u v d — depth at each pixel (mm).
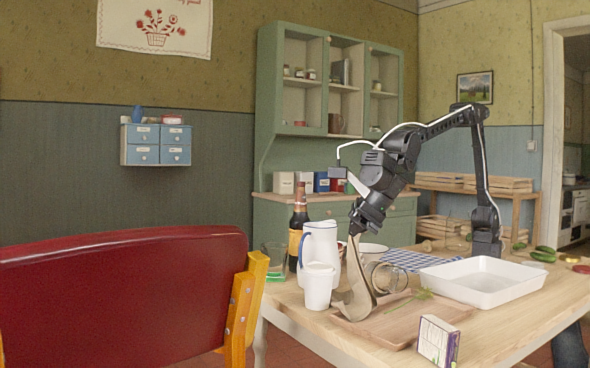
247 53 2791
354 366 826
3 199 2010
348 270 958
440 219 3515
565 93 5844
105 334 661
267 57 2686
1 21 1932
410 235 3148
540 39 2754
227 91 2729
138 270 674
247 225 2878
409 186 3382
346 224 2759
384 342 736
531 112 2854
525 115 2896
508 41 2981
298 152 3041
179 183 2586
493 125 3136
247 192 2862
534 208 2848
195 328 811
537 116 2814
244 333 878
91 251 602
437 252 1517
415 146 881
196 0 2552
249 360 2170
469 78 3301
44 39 2071
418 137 889
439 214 3610
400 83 3228
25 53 2021
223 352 947
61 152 2175
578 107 6202
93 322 638
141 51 2385
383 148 907
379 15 3463
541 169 2799
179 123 2421
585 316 2657
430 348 686
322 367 2114
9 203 2029
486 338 768
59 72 2135
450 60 3466
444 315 879
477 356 694
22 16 1991
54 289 573
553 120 2709
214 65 2664
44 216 2140
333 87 2961
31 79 2052
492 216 1285
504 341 749
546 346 2246
